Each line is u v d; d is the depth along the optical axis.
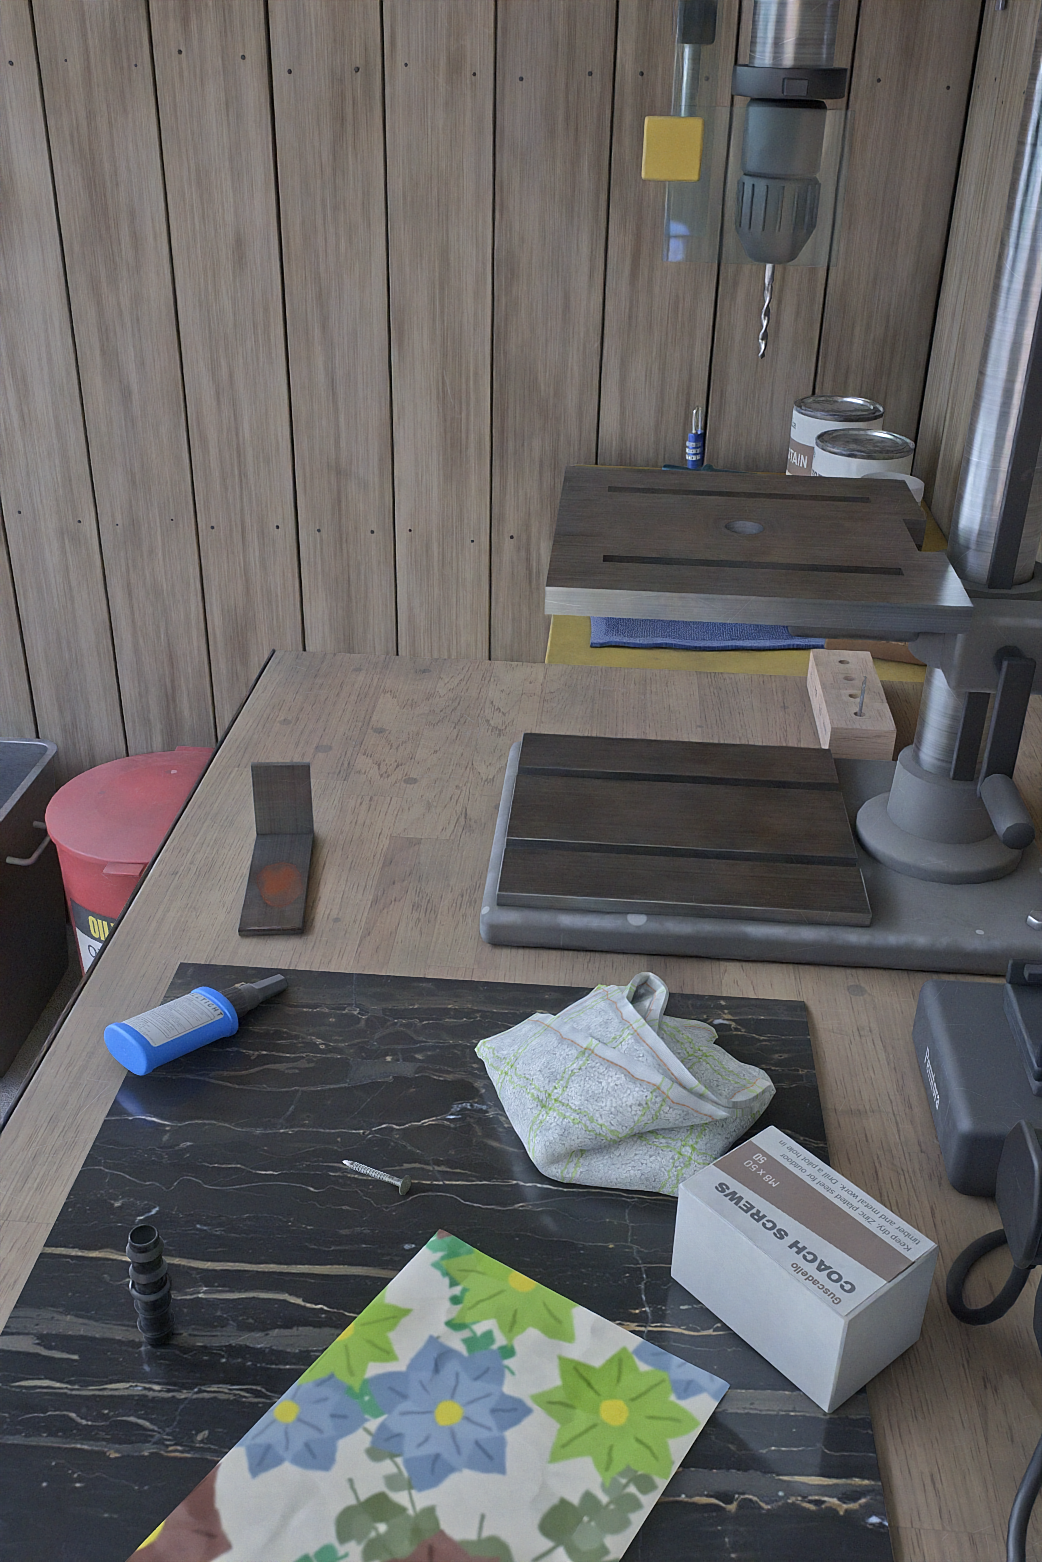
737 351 1.885
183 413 1.981
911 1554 0.544
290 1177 0.706
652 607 0.773
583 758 1.032
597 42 1.723
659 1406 0.593
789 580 0.787
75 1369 0.605
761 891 0.883
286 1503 0.552
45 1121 0.742
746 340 1.877
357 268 1.871
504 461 1.981
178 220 1.859
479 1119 0.745
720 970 0.870
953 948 0.859
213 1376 0.604
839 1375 0.582
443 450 1.978
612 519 0.874
